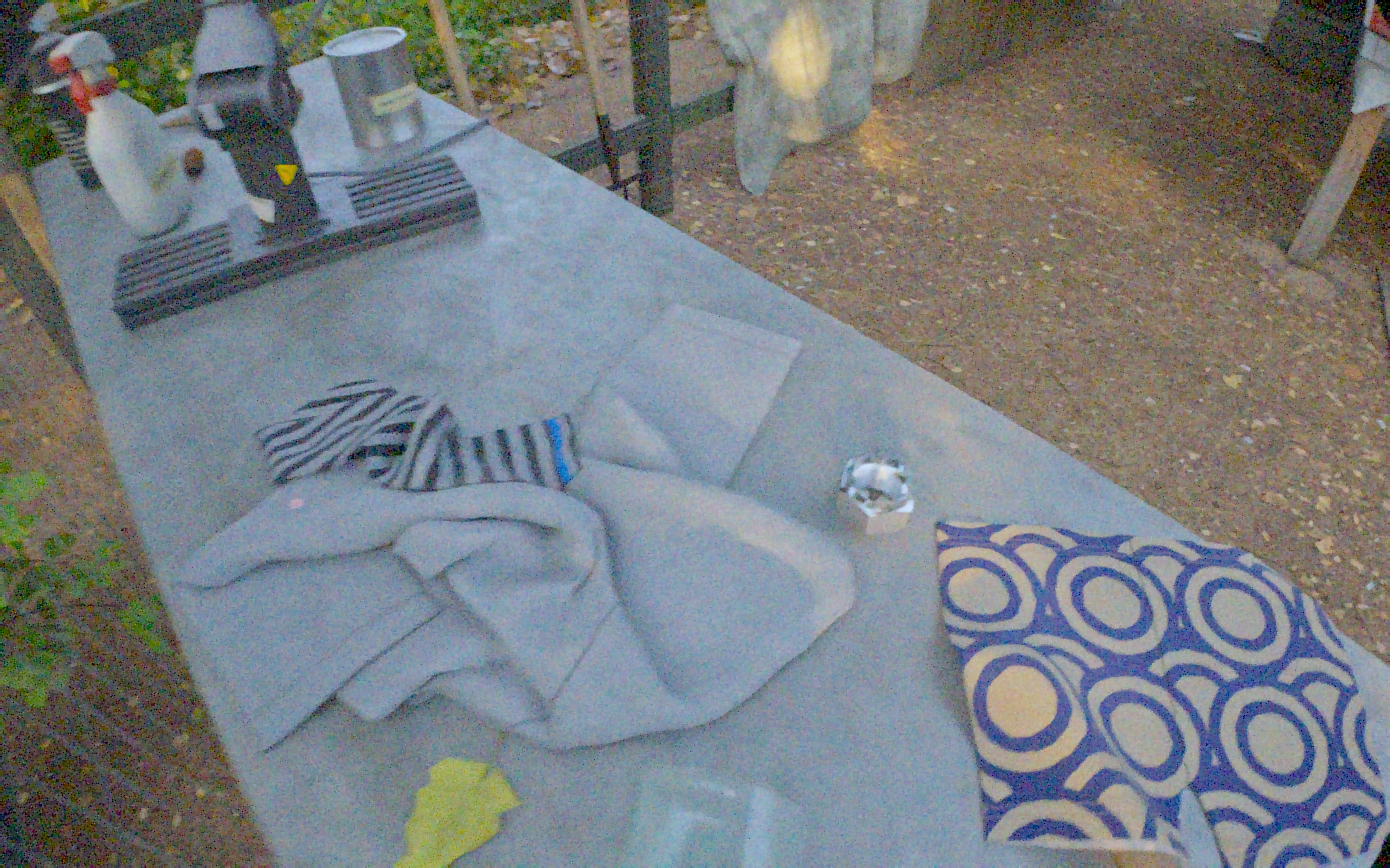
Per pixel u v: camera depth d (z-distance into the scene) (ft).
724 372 1.878
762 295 2.128
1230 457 5.166
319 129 3.164
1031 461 1.644
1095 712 1.200
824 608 1.333
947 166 8.451
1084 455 5.274
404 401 1.857
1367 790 1.051
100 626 4.601
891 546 1.504
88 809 3.742
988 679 1.223
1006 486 1.597
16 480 3.223
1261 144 8.917
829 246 7.332
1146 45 11.573
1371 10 4.965
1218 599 1.357
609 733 1.183
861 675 1.313
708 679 1.255
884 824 1.132
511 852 1.130
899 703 1.272
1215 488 4.976
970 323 6.382
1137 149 8.738
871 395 1.817
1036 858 1.075
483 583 1.372
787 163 8.623
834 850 1.110
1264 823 1.055
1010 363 6.008
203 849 3.617
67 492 5.467
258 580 1.490
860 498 1.479
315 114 3.296
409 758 1.241
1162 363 5.935
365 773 1.224
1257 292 6.598
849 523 1.549
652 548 1.439
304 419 1.829
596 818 1.163
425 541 1.368
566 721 1.178
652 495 1.483
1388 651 3.961
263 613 1.434
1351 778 1.075
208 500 1.673
